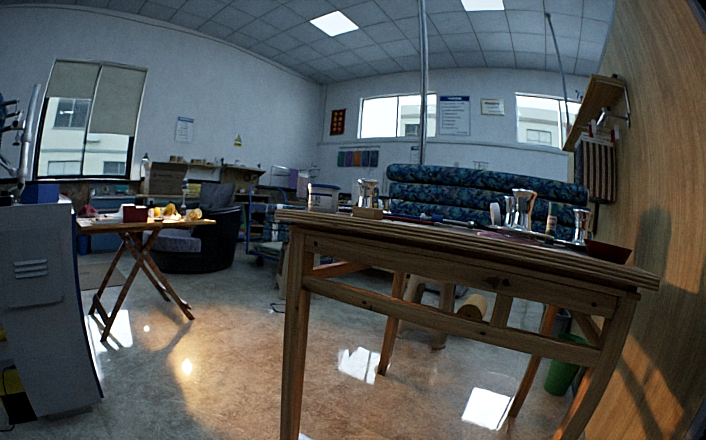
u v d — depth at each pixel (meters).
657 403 0.254
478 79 4.183
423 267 0.499
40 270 0.551
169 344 1.403
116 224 1.131
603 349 0.289
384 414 1.047
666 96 0.249
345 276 3.340
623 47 0.425
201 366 1.261
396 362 1.485
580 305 0.324
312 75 5.925
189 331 1.597
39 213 0.537
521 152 3.943
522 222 0.437
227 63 4.427
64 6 1.733
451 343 1.729
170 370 1.173
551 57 2.794
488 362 1.458
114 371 1.041
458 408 1.060
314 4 3.133
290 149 6.158
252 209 5.177
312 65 5.379
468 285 0.450
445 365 1.448
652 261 0.483
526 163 3.915
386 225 0.503
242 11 3.290
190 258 2.717
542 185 0.734
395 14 3.150
